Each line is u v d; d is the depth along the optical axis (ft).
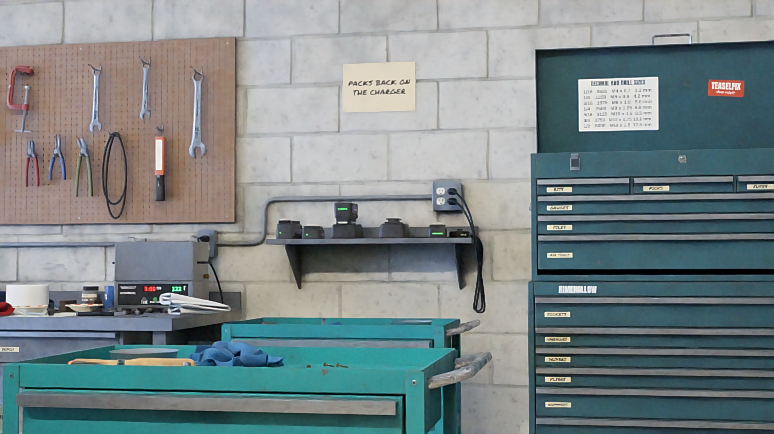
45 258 15.462
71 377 6.757
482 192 14.379
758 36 13.830
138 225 15.228
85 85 15.385
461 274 14.317
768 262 12.054
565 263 12.455
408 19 14.662
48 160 15.437
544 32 14.320
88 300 13.939
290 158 14.876
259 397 6.462
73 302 14.054
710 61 13.675
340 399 6.356
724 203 12.167
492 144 14.383
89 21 15.501
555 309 12.356
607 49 13.886
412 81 14.598
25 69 15.438
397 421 6.370
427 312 14.438
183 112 15.102
